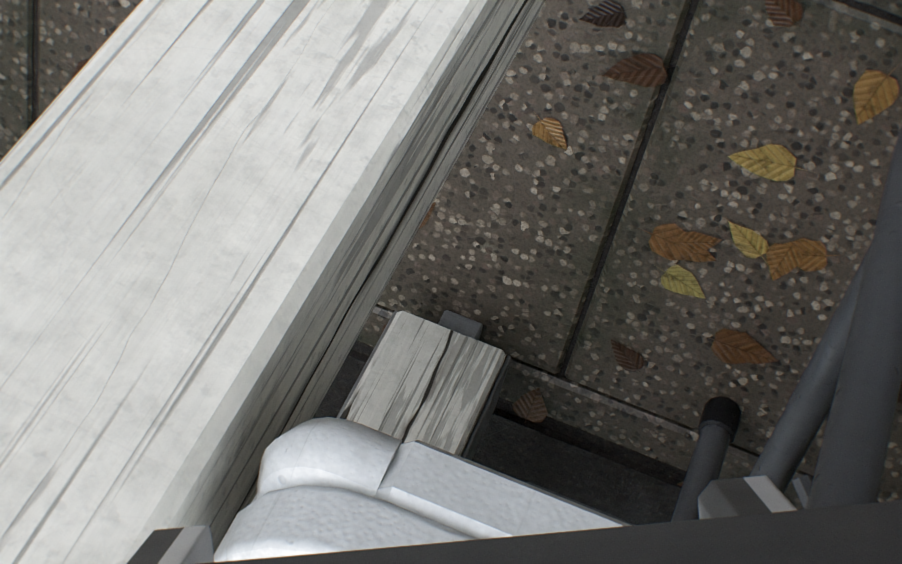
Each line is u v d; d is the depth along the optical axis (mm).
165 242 438
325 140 477
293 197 459
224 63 493
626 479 1443
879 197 1160
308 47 505
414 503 379
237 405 409
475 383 1294
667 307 1299
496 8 571
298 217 454
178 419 399
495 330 1383
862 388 635
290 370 456
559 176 1249
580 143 1221
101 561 368
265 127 476
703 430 1322
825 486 602
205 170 460
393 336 1312
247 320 425
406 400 1269
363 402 1260
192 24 502
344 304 500
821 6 1077
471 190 1289
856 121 1126
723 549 141
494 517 379
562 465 1460
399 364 1293
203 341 417
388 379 1280
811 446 1345
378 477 383
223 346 417
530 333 1371
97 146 459
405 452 388
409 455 386
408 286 1384
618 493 1459
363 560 147
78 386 400
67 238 433
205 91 482
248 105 482
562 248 1296
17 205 438
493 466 1493
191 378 408
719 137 1174
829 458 612
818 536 142
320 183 464
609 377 1373
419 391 1278
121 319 417
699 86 1152
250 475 458
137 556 198
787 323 1267
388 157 482
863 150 1139
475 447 1329
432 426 1256
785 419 818
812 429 812
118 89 476
